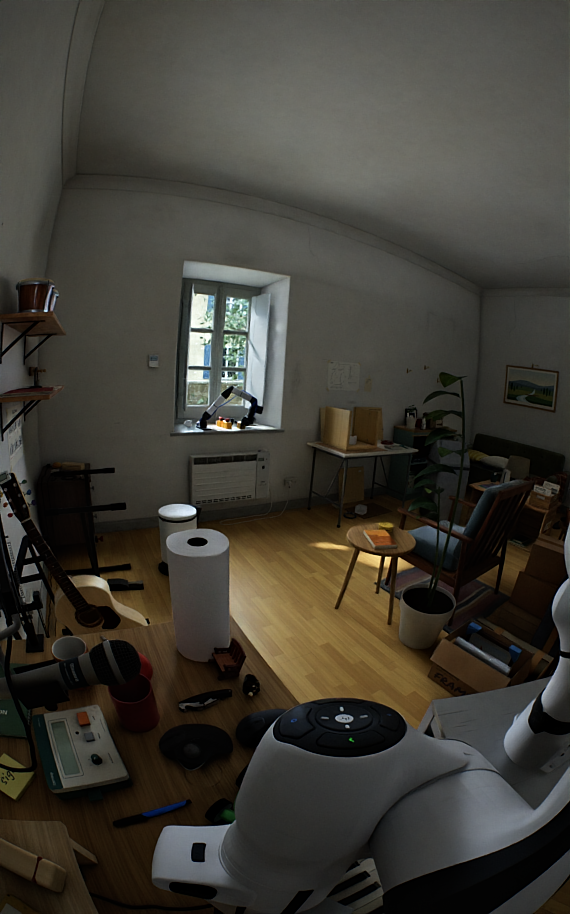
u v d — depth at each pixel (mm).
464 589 2286
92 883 159
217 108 1374
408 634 1723
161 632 799
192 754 439
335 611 2085
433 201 2351
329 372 3610
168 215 2459
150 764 429
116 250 2347
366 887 192
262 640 1791
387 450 3461
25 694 245
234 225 2758
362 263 3505
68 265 2189
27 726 230
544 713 404
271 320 3421
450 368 4596
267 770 134
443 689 1398
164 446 2960
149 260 2505
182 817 335
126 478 2850
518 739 438
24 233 1221
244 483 3301
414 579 2449
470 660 1283
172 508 2391
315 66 986
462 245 3161
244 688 636
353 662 1639
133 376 2695
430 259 3846
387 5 469
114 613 1293
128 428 2771
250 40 790
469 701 611
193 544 737
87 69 782
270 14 605
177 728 493
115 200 2200
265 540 3008
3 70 259
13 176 777
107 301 2434
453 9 380
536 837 54
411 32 615
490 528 1835
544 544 1723
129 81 986
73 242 2149
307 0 503
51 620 1643
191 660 719
